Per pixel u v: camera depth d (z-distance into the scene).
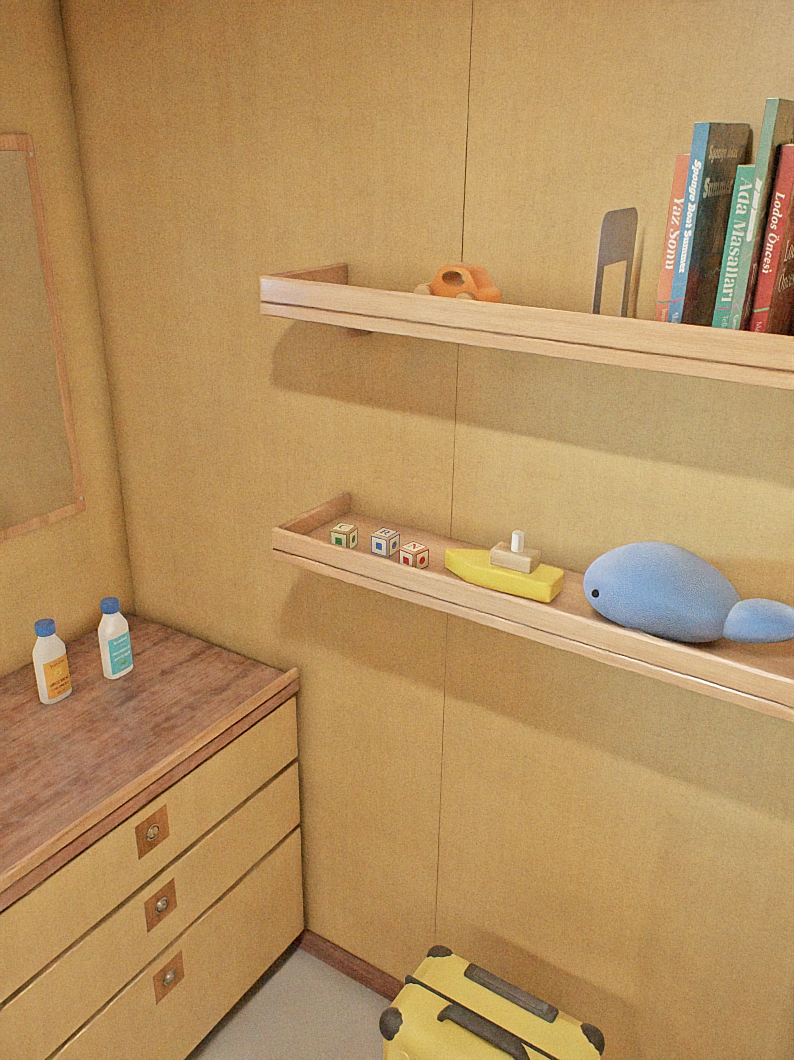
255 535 1.725
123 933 1.513
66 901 1.383
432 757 1.668
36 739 1.574
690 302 1.007
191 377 1.676
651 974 1.557
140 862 1.506
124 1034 1.578
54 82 1.569
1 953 1.299
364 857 1.870
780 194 0.921
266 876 1.847
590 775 1.485
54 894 1.359
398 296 1.145
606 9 1.092
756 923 1.409
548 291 1.246
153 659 1.815
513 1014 1.440
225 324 1.587
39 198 1.575
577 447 1.301
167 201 1.564
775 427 1.145
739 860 1.387
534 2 1.133
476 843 1.680
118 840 1.448
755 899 1.395
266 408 1.601
